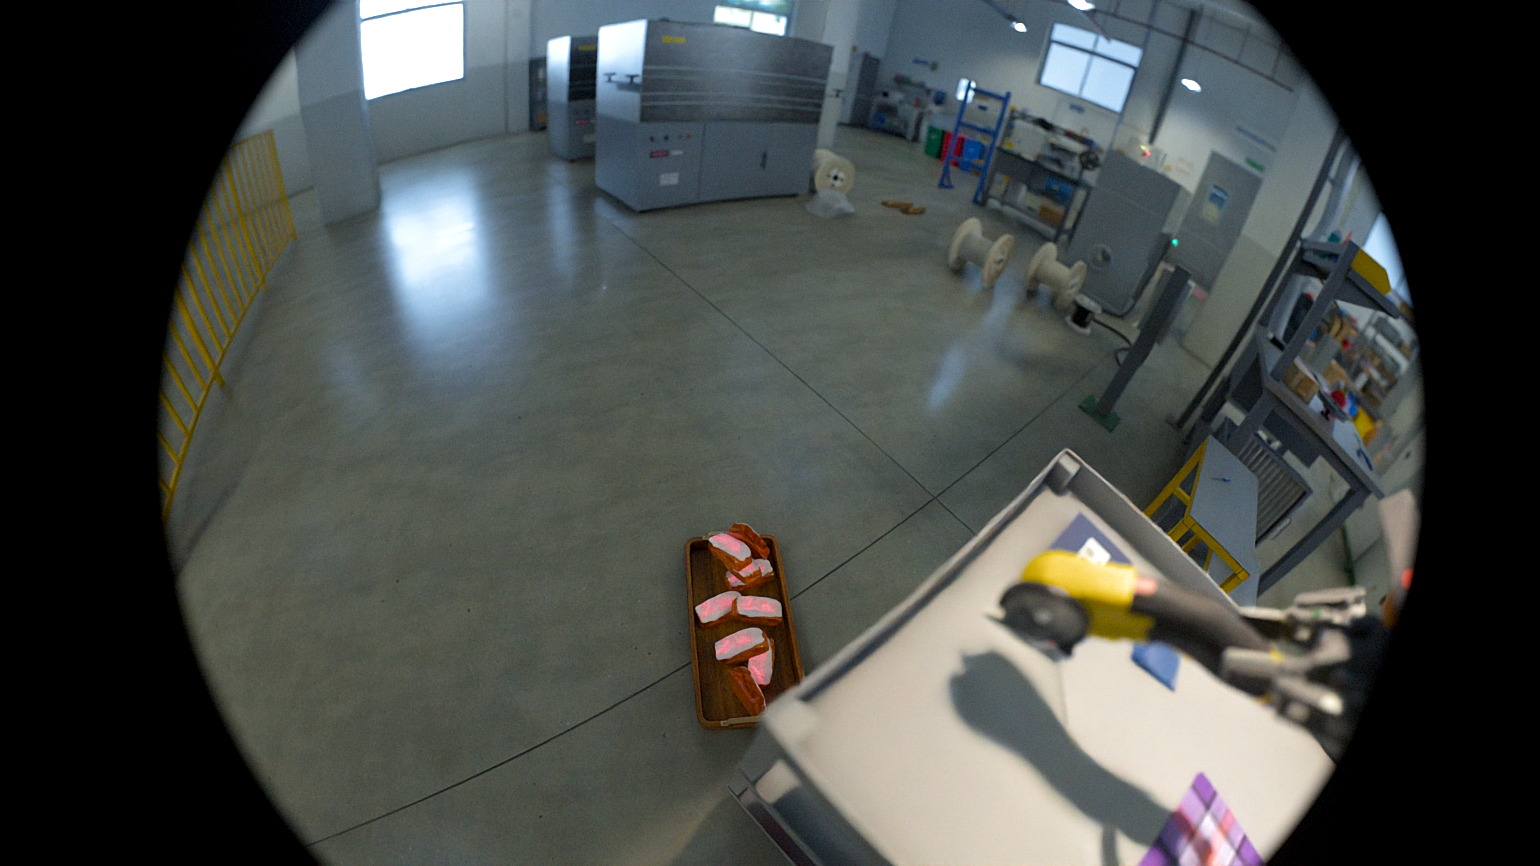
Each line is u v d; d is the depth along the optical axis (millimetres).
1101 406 2068
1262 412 1019
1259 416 1031
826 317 2265
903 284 2734
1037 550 445
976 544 409
